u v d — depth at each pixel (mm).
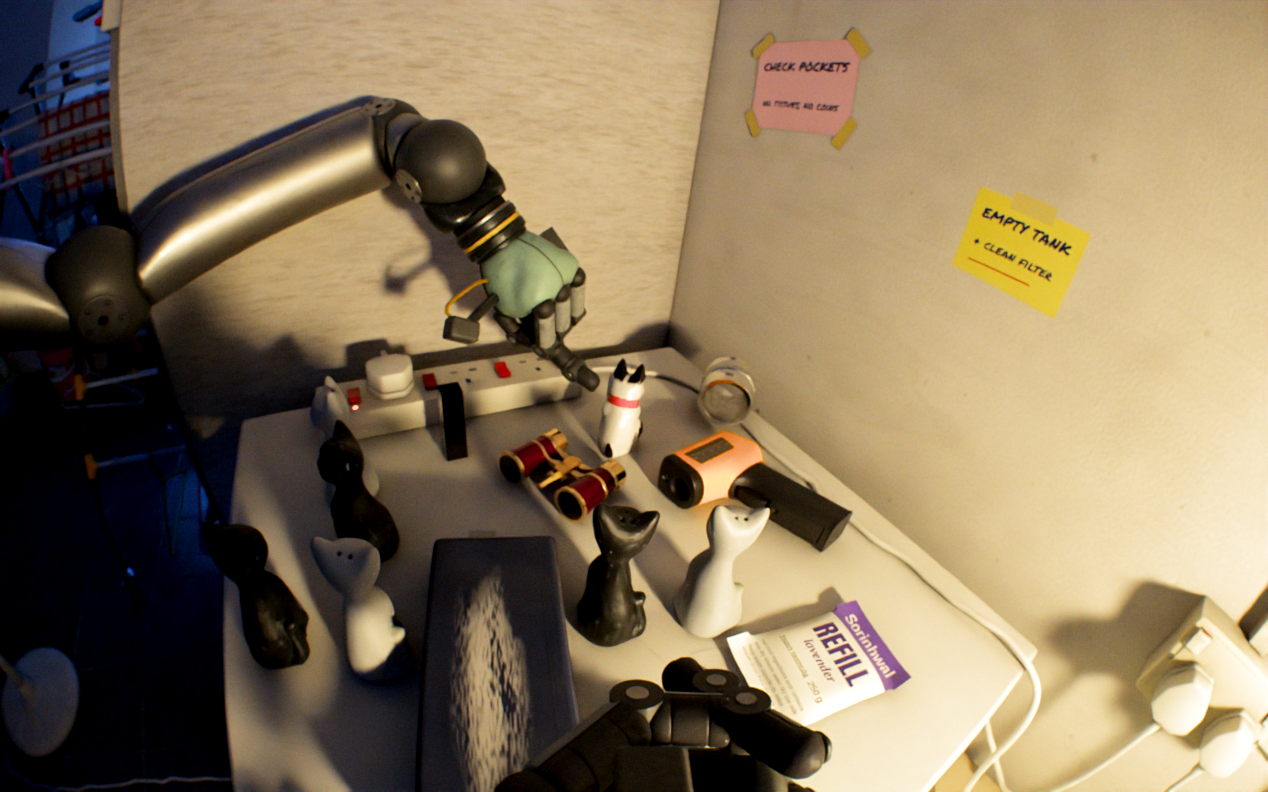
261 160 317
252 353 499
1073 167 293
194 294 431
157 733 815
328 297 520
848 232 497
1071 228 307
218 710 941
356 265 521
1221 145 183
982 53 326
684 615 342
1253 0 96
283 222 349
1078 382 326
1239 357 208
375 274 538
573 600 359
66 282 221
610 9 506
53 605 945
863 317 504
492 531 360
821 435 583
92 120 626
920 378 458
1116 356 296
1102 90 252
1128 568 297
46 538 1127
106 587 1095
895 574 411
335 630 301
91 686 817
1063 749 338
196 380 473
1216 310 219
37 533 1121
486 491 445
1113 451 306
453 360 648
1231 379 215
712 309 715
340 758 229
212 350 470
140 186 347
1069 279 318
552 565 332
